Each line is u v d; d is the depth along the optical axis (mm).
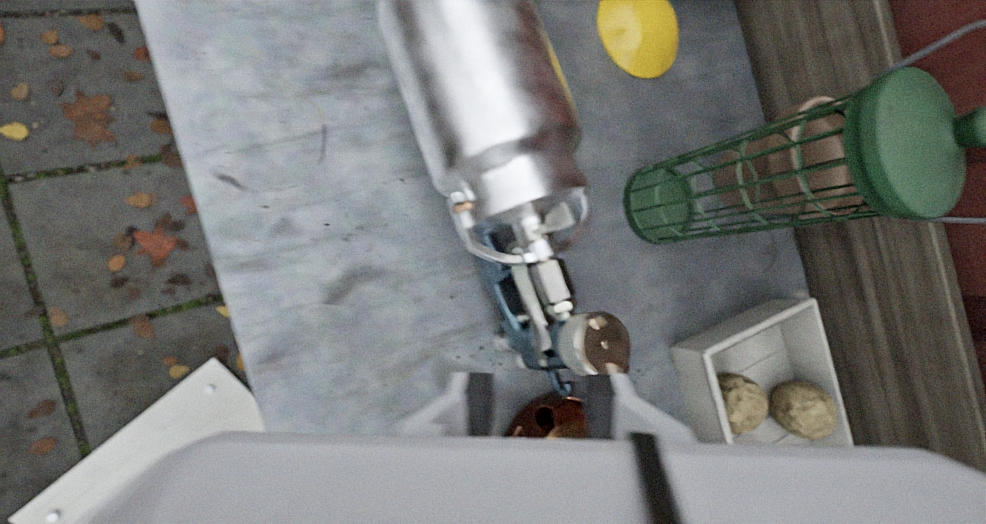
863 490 88
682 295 423
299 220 298
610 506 87
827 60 419
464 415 144
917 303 406
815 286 486
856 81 403
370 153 319
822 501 86
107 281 918
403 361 317
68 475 861
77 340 892
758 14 465
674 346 407
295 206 297
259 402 280
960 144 215
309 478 99
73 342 890
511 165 218
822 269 474
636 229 400
